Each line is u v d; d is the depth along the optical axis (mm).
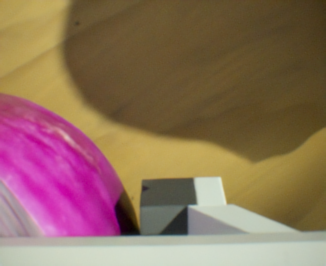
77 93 168
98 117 170
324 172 179
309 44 165
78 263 86
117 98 169
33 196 119
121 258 87
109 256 87
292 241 90
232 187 179
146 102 169
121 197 139
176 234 129
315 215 184
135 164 176
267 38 164
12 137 125
